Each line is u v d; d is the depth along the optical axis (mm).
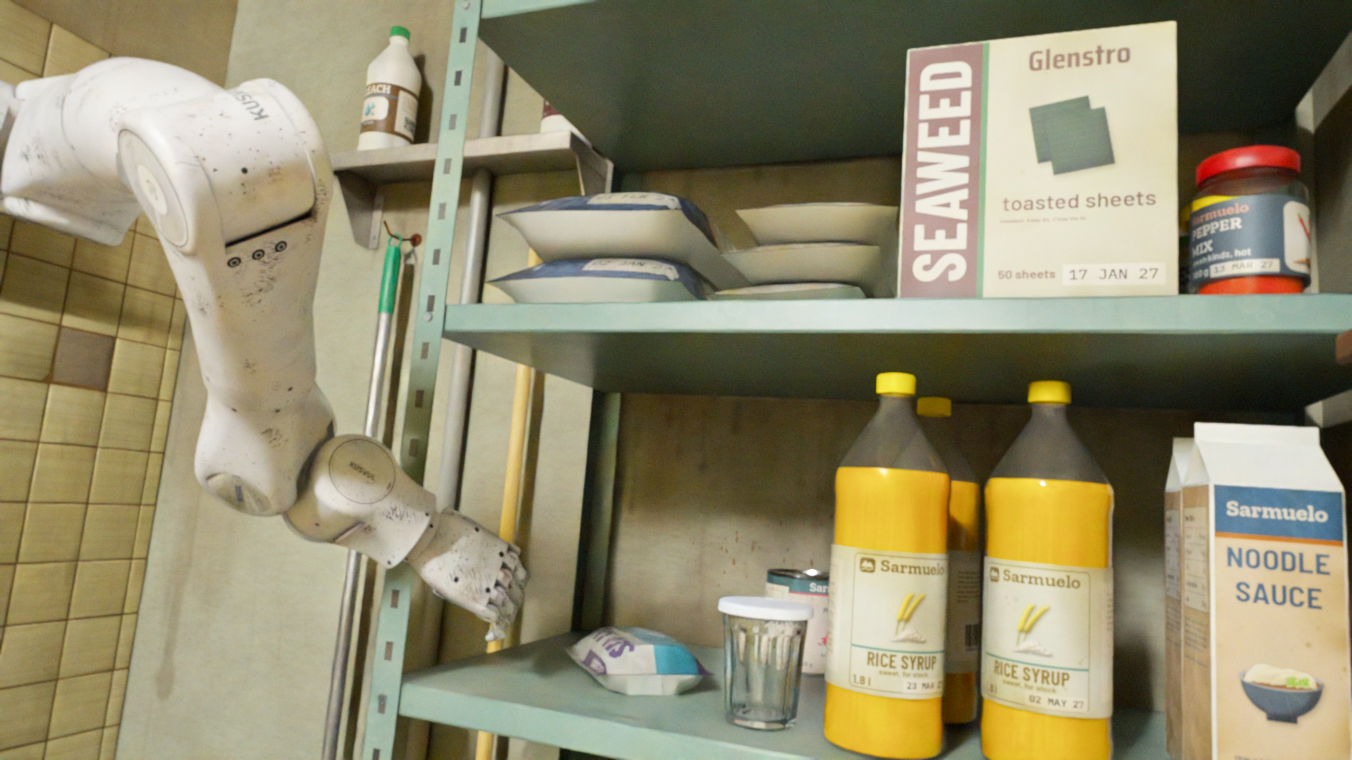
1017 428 1098
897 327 709
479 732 1231
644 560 1250
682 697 856
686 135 1179
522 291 900
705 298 953
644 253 909
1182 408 1001
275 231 533
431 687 816
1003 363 809
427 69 1550
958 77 735
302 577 1466
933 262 717
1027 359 780
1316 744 590
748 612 755
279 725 1433
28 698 1409
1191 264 691
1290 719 597
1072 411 1079
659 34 928
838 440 1177
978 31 875
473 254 1403
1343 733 586
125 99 513
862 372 923
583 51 976
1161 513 1026
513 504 1274
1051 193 693
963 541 841
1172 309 639
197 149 473
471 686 833
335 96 1621
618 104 1102
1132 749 788
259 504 714
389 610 836
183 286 552
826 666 741
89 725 1504
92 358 1496
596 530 1260
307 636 1442
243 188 492
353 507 719
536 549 1315
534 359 1013
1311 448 651
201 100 494
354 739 1376
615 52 973
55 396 1439
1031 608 686
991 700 705
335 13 1657
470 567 807
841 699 709
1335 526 607
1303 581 607
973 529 851
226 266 516
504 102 1476
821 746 717
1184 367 761
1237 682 609
